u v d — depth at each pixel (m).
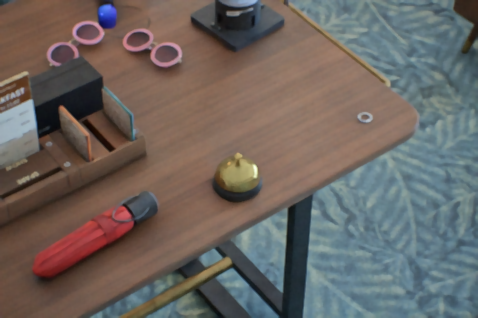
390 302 2.987
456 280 3.042
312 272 3.059
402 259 3.093
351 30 3.812
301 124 2.147
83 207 1.991
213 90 2.216
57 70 2.114
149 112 2.169
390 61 3.697
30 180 1.977
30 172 1.989
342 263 3.082
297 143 2.110
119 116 2.047
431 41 3.772
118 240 1.937
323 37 2.336
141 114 2.165
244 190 1.991
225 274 3.052
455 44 3.761
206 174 2.051
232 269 3.065
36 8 2.401
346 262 3.084
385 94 2.210
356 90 2.218
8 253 1.915
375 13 3.880
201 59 2.284
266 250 3.114
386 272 3.060
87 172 2.013
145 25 2.362
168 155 2.086
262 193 2.018
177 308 2.970
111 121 2.090
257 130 2.135
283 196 2.013
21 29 2.350
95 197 2.009
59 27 2.356
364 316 2.954
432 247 3.125
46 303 1.840
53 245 1.869
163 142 2.110
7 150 1.982
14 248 1.923
